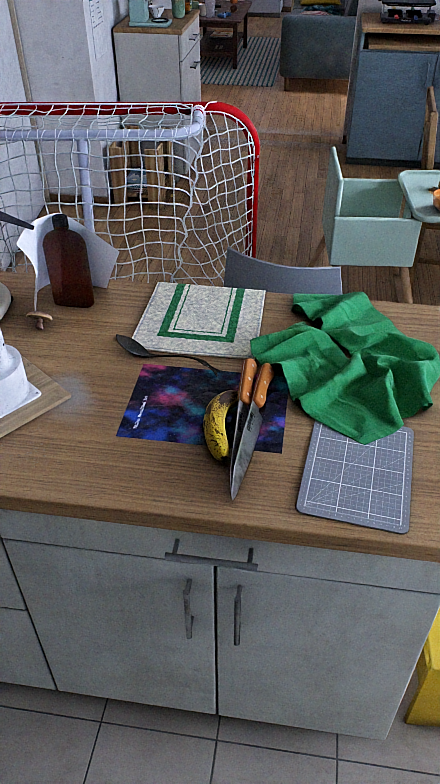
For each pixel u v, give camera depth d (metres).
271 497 1.039
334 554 1.062
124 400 1.218
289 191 4.120
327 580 1.117
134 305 1.466
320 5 6.134
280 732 1.624
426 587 1.084
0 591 1.304
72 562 1.195
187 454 1.111
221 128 5.015
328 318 1.375
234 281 1.972
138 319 1.423
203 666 1.386
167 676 1.442
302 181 4.240
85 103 2.567
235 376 1.272
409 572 1.064
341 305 1.409
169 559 1.071
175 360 1.311
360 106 4.151
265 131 4.965
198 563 1.067
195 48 4.069
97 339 1.366
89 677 1.505
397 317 1.430
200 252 3.510
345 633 1.216
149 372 1.281
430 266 3.399
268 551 1.083
